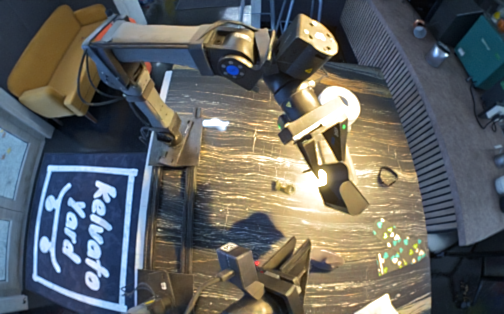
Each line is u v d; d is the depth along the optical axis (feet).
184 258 1.863
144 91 1.372
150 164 2.212
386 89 2.785
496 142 2.348
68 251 4.306
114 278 4.138
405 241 1.937
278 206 2.152
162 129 1.802
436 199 3.059
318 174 1.087
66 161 5.354
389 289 1.745
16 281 3.580
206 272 1.888
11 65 3.830
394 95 4.373
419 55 3.056
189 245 1.903
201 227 2.067
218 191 2.218
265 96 2.700
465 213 1.934
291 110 0.993
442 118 2.508
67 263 4.169
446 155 2.310
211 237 2.028
